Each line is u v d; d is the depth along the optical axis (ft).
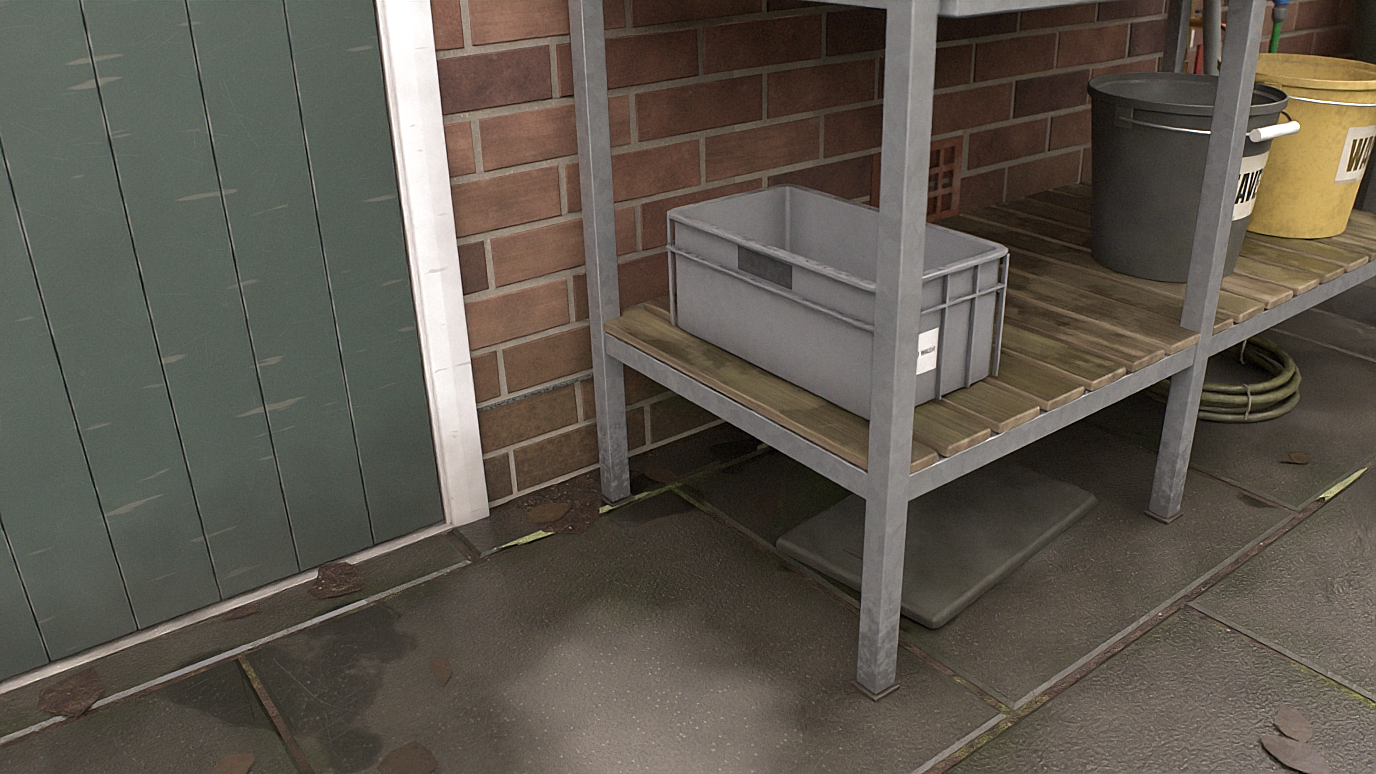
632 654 3.999
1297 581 4.259
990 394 3.846
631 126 4.733
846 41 5.295
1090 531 4.643
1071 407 3.895
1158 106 4.467
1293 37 7.912
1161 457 4.608
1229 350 6.155
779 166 5.305
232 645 4.092
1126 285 4.808
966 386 3.868
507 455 4.905
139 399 3.854
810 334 3.783
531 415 4.914
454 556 4.613
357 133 4.018
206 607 4.309
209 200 3.777
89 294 3.636
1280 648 3.901
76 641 3.993
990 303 3.812
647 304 4.754
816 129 5.366
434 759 3.520
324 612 4.273
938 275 3.549
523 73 4.335
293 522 4.383
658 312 4.695
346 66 3.909
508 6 4.202
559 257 4.727
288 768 3.502
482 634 4.124
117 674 3.941
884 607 3.583
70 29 3.335
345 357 4.287
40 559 3.817
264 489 4.261
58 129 3.411
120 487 3.913
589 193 4.348
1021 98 6.224
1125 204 4.782
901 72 2.870
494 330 4.651
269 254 3.970
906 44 2.829
